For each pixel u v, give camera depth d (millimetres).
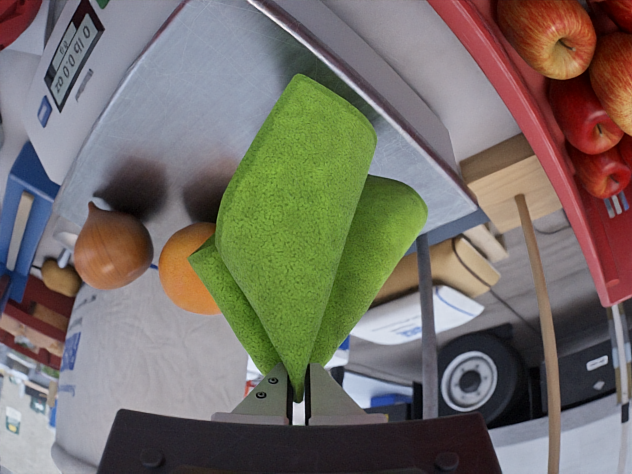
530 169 361
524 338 3126
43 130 303
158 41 191
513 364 2538
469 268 1566
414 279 1636
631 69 166
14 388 4369
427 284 459
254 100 227
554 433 253
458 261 1531
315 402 126
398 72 326
